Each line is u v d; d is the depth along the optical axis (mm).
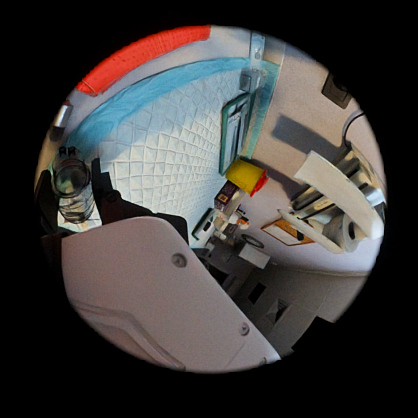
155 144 146
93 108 53
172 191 252
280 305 1483
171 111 131
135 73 60
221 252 4313
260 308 1888
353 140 177
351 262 532
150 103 99
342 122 172
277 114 316
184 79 107
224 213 740
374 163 143
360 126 126
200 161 286
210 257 4251
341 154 243
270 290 2128
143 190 174
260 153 514
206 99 166
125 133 99
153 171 172
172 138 166
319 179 226
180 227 72
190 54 80
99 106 57
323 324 468
